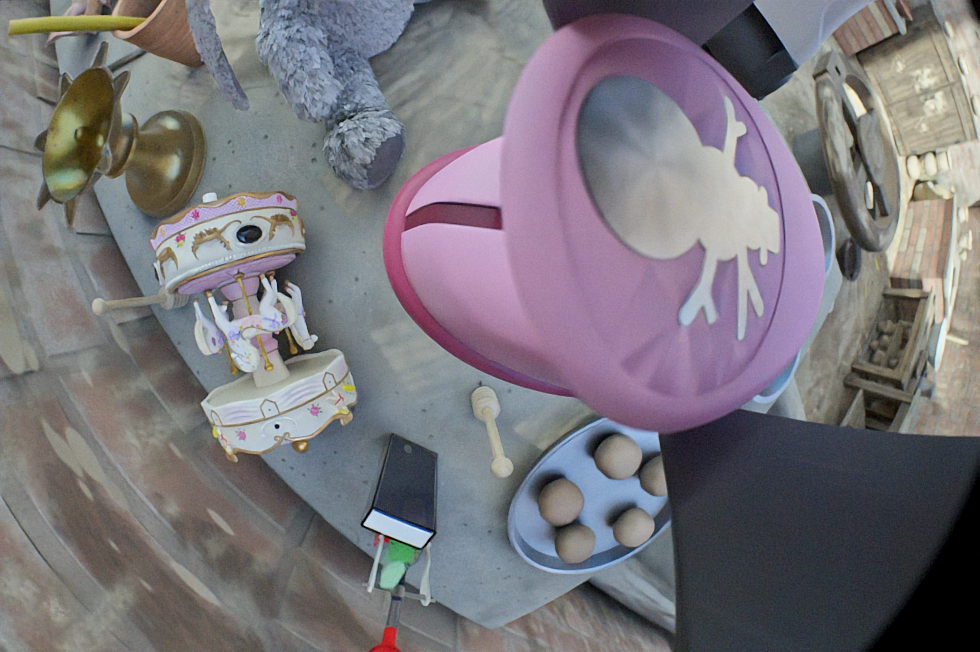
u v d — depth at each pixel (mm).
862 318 1062
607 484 275
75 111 188
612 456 245
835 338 1071
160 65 293
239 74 290
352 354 285
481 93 284
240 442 177
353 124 201
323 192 287
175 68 292
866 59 980
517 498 260
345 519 284
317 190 287
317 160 287
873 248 654
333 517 284
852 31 901
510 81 284
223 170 289
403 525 181
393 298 285
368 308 285
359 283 285
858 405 884
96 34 298
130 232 291
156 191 272
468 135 285
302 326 245
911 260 883
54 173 180
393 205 94
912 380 580
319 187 287
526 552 264
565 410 281
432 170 94
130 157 218
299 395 189
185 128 277
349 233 286
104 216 321
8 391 112
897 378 673
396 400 284
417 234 76
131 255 291
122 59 287
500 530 280
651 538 256
